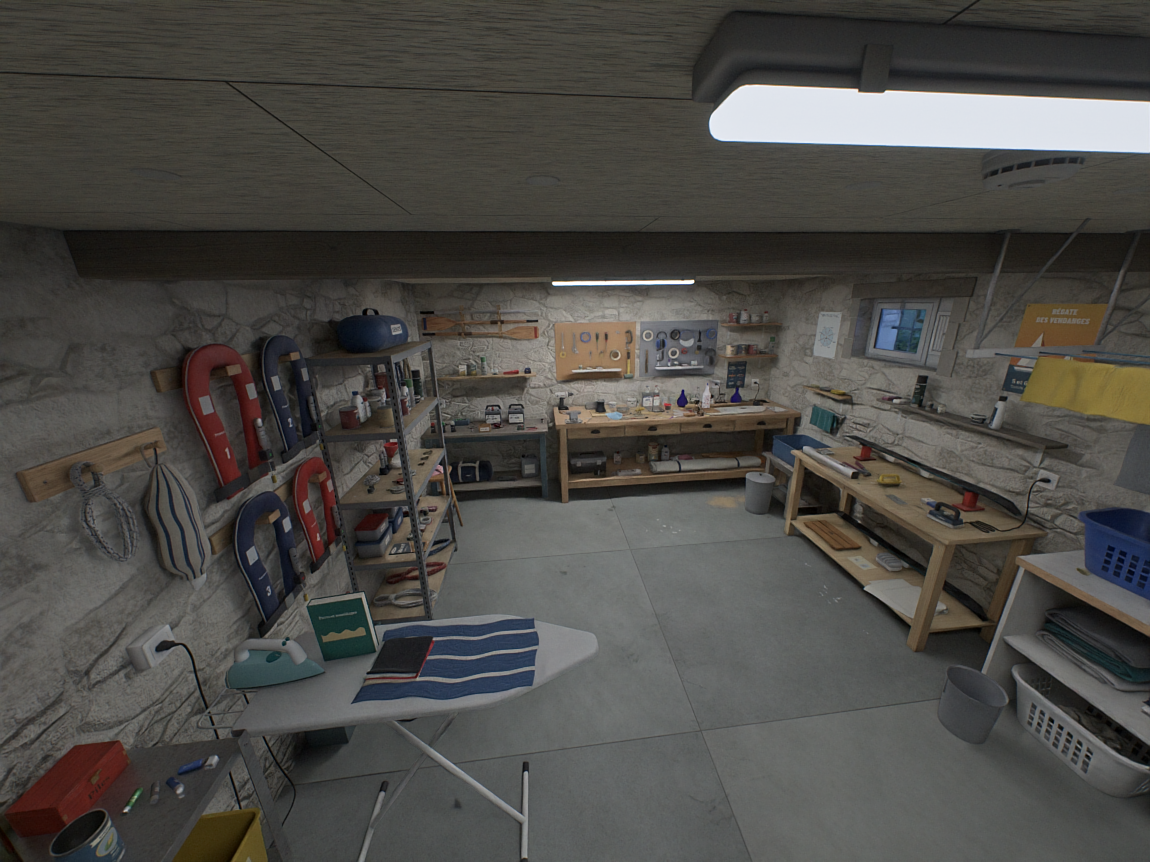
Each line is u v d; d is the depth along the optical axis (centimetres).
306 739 198.4
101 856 80.7
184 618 135.4
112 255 108.0
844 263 131.5
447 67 35.6
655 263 124.7
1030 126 34.8
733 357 448.1
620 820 166.5
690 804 171.4
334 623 135.4
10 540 92.4
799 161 61.6
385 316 252.1
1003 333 239.4
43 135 48.2
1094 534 170.0
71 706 102.5
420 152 55.5
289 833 164.1
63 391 104.1
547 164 61.2
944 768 183.0
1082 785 175.9
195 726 137.5
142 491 123.3
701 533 369.9
